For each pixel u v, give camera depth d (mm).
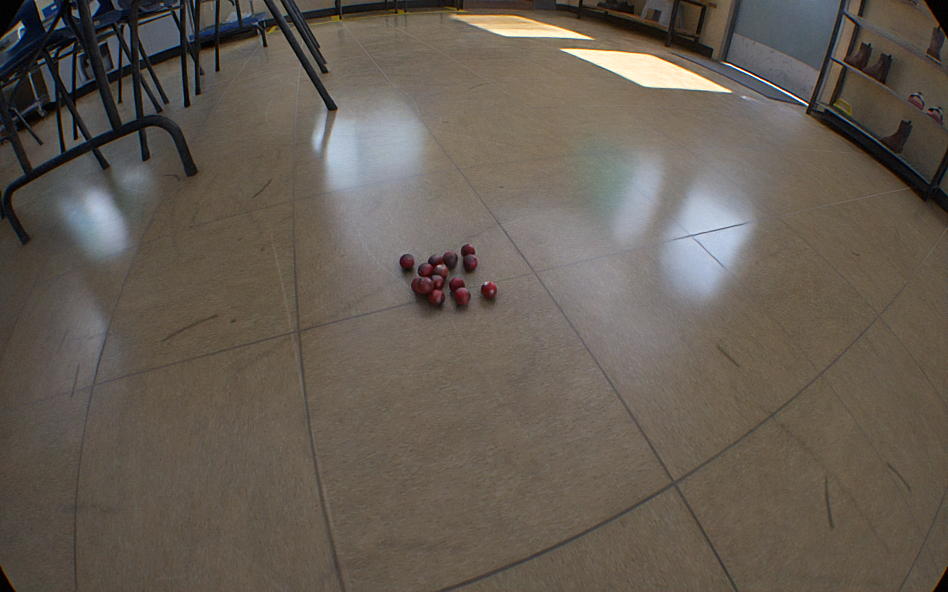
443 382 379
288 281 469
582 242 545
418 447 331
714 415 355
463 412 357
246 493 286
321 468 311
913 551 199
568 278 490
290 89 1093
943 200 1052
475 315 441
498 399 368
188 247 516
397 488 304
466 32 1910
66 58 1688
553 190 643
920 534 209
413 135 789
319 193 618
